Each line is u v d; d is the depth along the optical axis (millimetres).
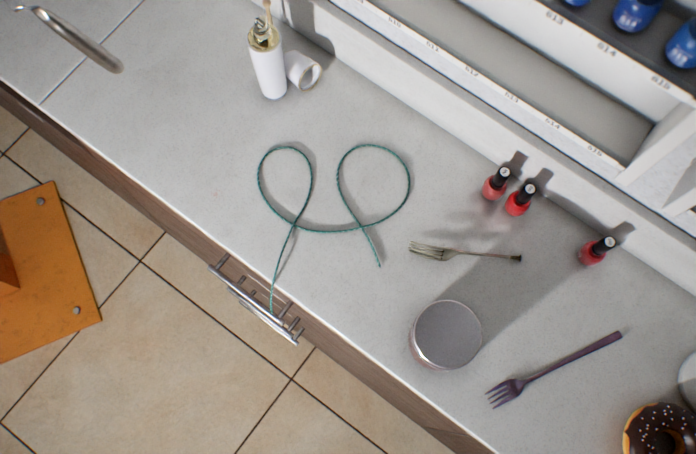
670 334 825
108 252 1700
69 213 1730
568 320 828
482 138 856
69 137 1146
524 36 640
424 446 1566
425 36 651
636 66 493
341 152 894
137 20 953
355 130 904
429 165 890
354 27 838
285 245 847
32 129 1677
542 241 860
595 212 825
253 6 963
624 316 831
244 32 949
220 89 921
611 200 777
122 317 1650
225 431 1570
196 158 888
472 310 831
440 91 825
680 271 810
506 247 856
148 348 1627
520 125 803
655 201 752
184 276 1684
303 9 880
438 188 880
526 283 842
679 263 796
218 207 868
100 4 960
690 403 789
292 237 857
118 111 908
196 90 920
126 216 1730
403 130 905
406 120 910
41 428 1567
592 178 780
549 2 508
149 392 1595
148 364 1615
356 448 1563
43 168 1768
